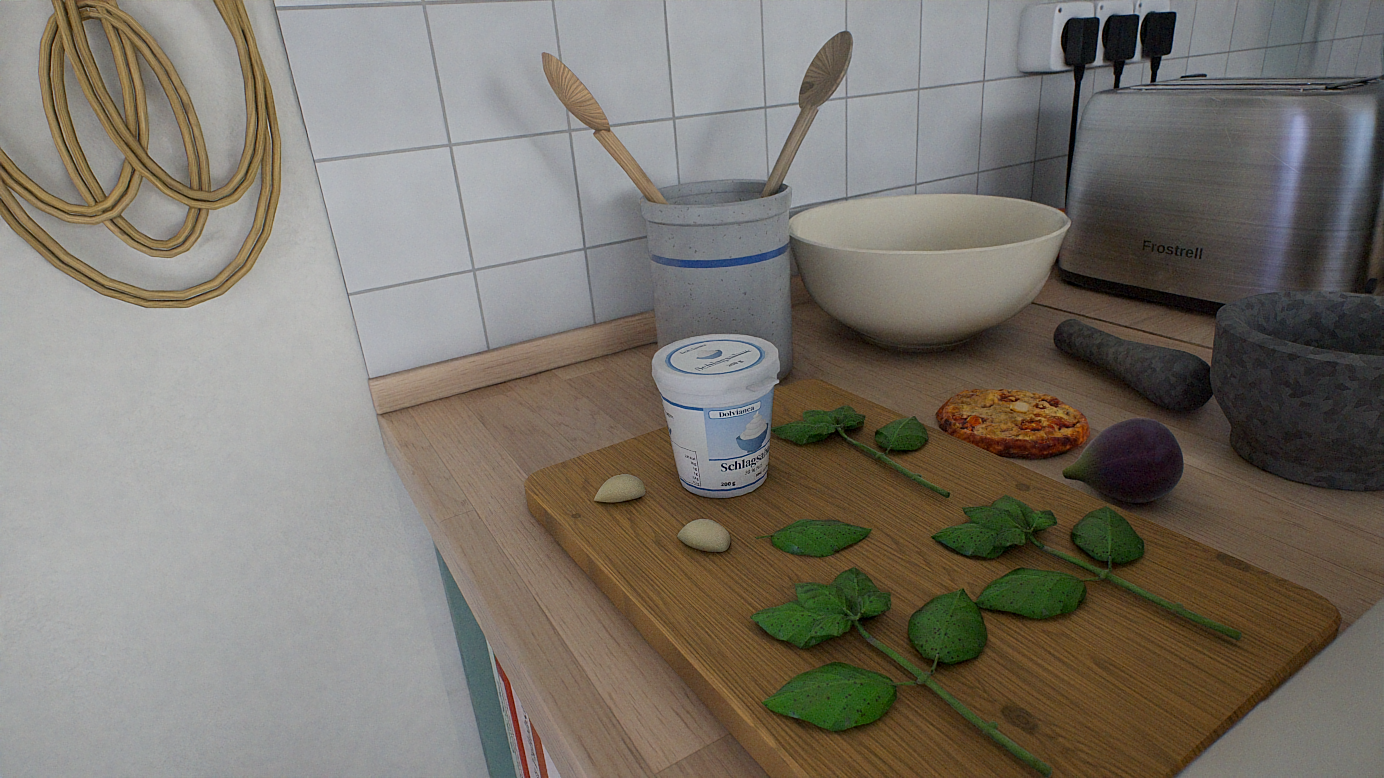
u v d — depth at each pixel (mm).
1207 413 549
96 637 600
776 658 331
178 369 576
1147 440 433
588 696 346
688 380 415
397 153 602
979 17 863
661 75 693
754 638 343
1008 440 508
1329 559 396
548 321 707
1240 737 142
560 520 443
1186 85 749
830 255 633
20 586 565
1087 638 329
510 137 642
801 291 836
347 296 621
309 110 564
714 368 428
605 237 711
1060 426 520
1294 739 136
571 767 324
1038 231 714
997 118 923
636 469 490
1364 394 412
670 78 698
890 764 279
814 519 425
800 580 378
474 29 604
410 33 582
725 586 378
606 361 724
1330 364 415
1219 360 478
